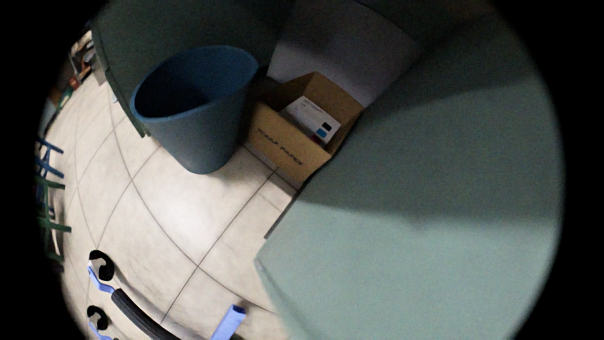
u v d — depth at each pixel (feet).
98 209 0.487
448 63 0.251
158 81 0.568
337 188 0.645
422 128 0.310
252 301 1.095
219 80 1.043
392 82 1.257
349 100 1.665
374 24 0.764
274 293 0.386
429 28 0.388
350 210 0.414
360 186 0.464
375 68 1.245
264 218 1.448
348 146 1.053
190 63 0.724
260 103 1.073
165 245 0.941
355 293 0.180
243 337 0.848
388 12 0.512
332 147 1.398
